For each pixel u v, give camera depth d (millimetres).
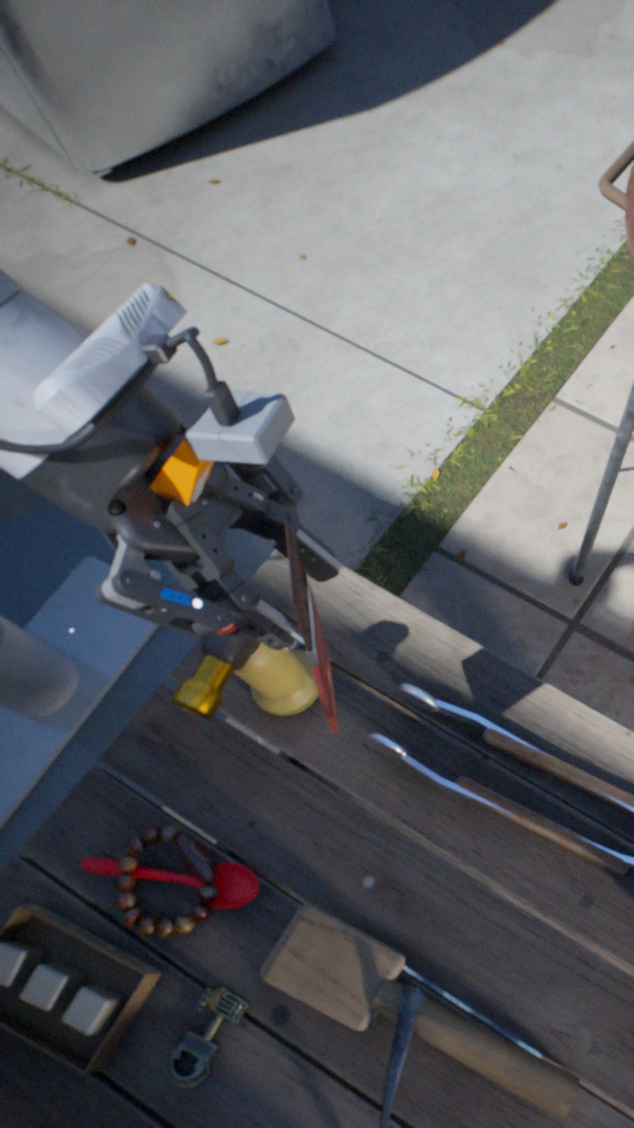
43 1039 555
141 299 345
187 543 400
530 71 1994
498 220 1772
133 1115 548
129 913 588
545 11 2102
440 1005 589
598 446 1541
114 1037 556
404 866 627
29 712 944
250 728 665
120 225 1707
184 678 678
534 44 2040
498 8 2096
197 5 1618
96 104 1611
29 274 1637
